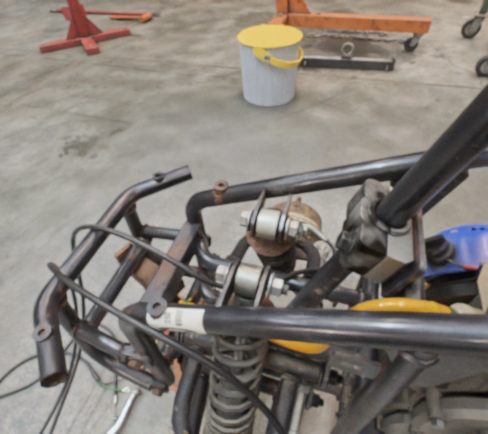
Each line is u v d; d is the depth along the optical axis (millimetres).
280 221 313
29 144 1331
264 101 1442
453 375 196
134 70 1791
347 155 1188
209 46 1988
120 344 368
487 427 288
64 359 293
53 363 282
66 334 765
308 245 489
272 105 1455
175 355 422
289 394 332
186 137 1314
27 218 1037
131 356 356
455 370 192
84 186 1133
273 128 1331
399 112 1375
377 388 238
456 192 1033
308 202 1031
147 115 1448
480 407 282
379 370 227
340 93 1510
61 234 984
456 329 168
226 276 280
